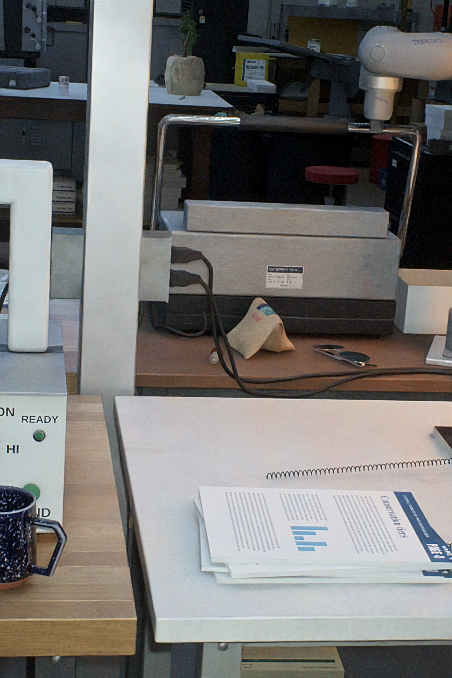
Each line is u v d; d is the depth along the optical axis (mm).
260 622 1439
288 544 1567
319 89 11127
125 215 2081
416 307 2626
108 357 2140
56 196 6547
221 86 9070
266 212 2465
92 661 2285
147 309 2689
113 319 2124
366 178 10954
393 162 7102
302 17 11491
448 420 2128
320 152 7924
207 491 1710
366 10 11322
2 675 2644
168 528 1649
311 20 11504
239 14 9346
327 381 2317
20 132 7813
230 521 1622
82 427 1985
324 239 2496
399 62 2316
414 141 2499
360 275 2524
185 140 7084
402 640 1541
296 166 7965
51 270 2120
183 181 6573
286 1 11510
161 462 1867
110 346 2136
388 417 2124
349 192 10181
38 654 1413
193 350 2423
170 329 2478
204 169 6500
